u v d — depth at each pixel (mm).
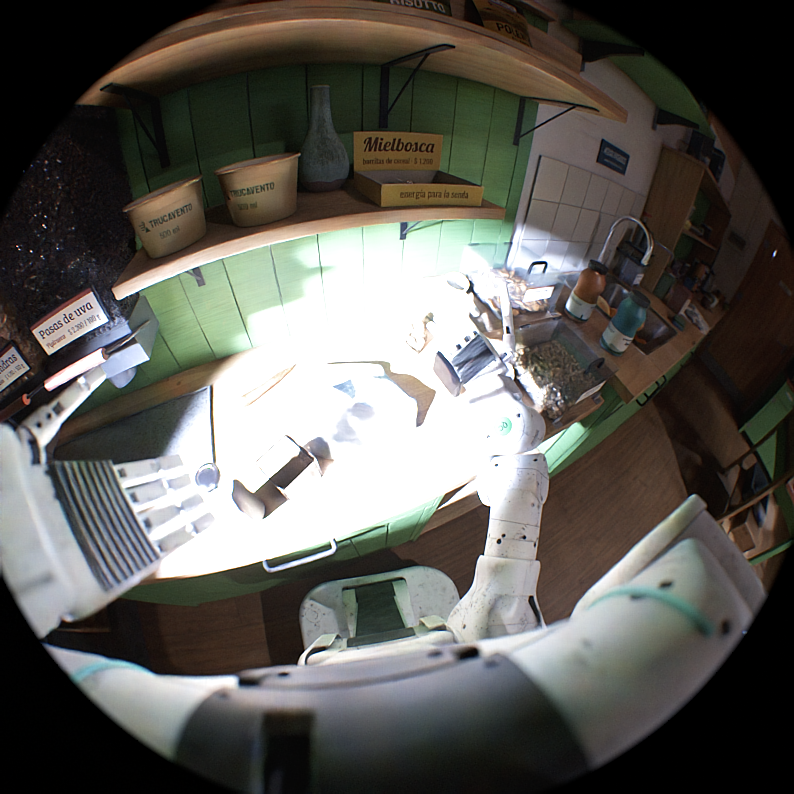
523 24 184
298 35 149
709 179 535
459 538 1218
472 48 190
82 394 133
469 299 678
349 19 125
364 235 630
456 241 740
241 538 435
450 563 1145
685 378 1988
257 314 669
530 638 86
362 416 594
